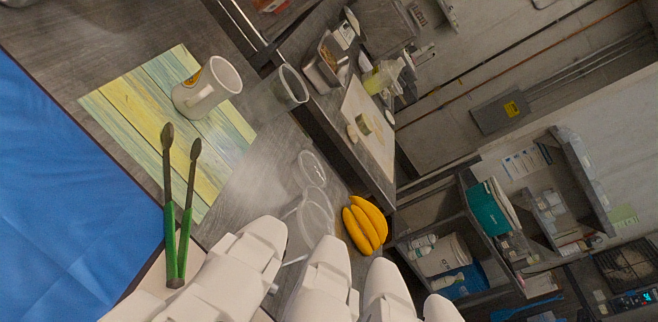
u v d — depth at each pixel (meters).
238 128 0.988
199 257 0.694
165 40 0.910
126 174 0.650
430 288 3.471
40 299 0.468
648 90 2.964
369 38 2.505
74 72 0.660
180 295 0.061
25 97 0.569
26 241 0.484
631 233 3.551
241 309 0.068
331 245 0.121
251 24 1.257
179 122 0.817
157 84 0.815
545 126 3.193
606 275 3.437
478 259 3.833
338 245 0.125
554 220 3.446
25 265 0.471
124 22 0.822
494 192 3.008
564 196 3.466
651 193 3.347
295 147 1.199
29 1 0.613
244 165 0.937
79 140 0.608
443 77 4.934
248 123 1.040
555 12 4.432
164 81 0.838
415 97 4.475
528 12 4.468
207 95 0.779
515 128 5.120
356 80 1.968
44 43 0.638
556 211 3.270
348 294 0.096
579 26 4.467
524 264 3.446
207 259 0.081
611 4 4.324
